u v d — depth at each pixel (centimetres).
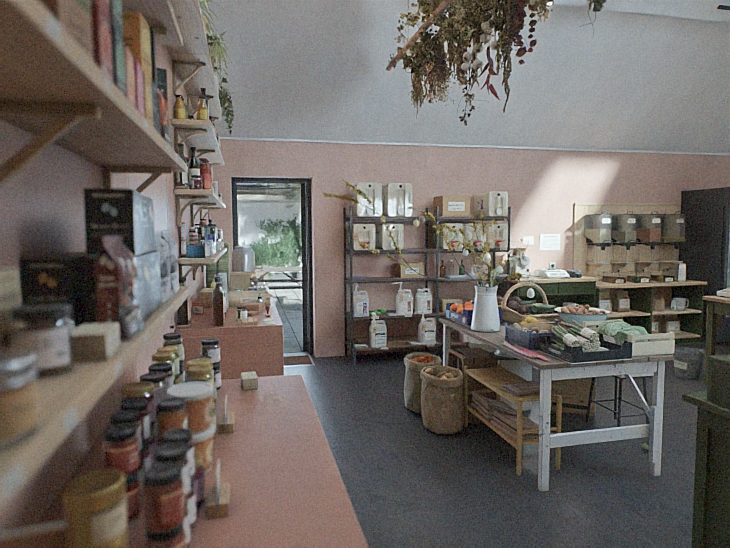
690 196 669.0
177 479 77.8
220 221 553.6
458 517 260.0
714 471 172.4
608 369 289.1
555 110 581.5
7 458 40.3
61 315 63.0
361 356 591.5
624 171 662.0
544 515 261.3
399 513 264.1
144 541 88.9
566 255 652.0
